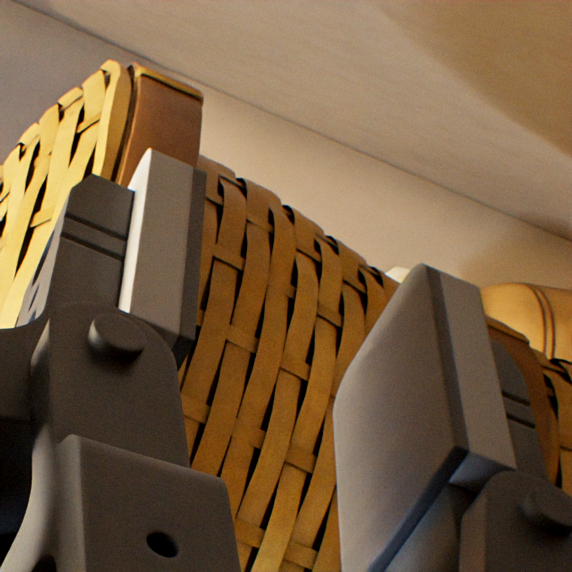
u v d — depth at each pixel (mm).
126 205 164
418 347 165
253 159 1620
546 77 855
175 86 592
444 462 147
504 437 150
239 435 536
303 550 543
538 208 1480
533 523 139
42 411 126
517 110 995
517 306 1382
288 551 540
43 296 148
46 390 127
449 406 151
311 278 580
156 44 1424
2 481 134
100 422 125
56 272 149
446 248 1657
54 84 1588
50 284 147
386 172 1635
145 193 159
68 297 146
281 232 589
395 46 945
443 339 161
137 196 164
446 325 163
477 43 839
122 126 549
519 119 1025
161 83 592
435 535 146
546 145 1087
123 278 152
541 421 592
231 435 535
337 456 178
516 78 892
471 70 923
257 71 1320
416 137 1324
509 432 160
